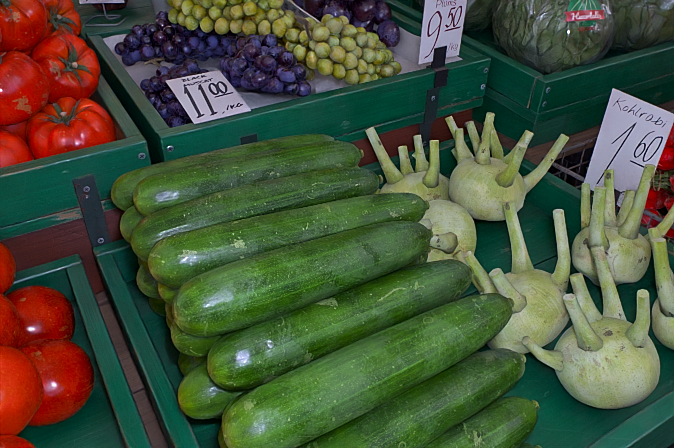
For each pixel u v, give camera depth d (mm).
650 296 664
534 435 518
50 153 633
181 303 383
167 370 577
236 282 389
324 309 424
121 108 700
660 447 512
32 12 669
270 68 710
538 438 516
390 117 806
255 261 404
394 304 445
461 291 485
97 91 740
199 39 871
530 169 796
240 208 476
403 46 990
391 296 446
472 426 433
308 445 374
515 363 458
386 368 389
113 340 650
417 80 795
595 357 506
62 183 616
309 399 360
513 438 438
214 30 885
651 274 678
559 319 551
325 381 370
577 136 902
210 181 507
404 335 408
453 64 824
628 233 629
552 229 767
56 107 667
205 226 463
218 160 530
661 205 810
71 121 640
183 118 736
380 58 790
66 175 614
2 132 621
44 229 643
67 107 670
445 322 423
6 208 600
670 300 555
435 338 413
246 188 490
